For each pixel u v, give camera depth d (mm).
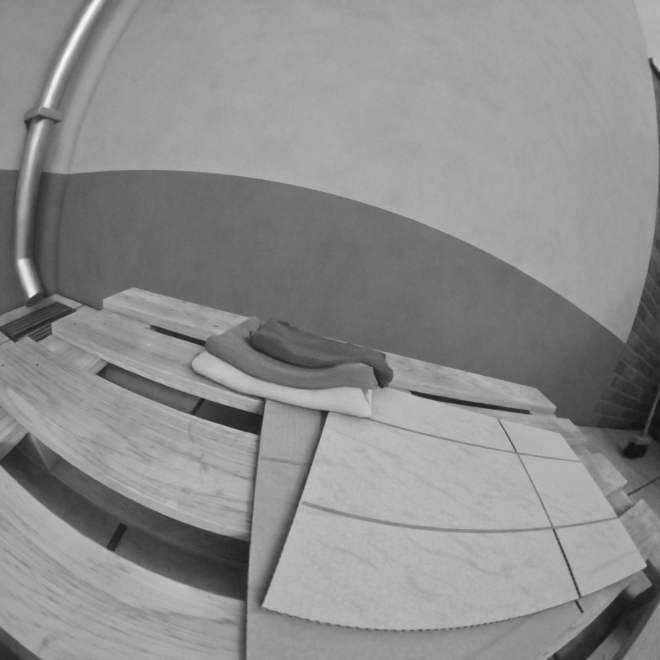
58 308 566
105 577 74
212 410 479
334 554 145
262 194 566
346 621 93
